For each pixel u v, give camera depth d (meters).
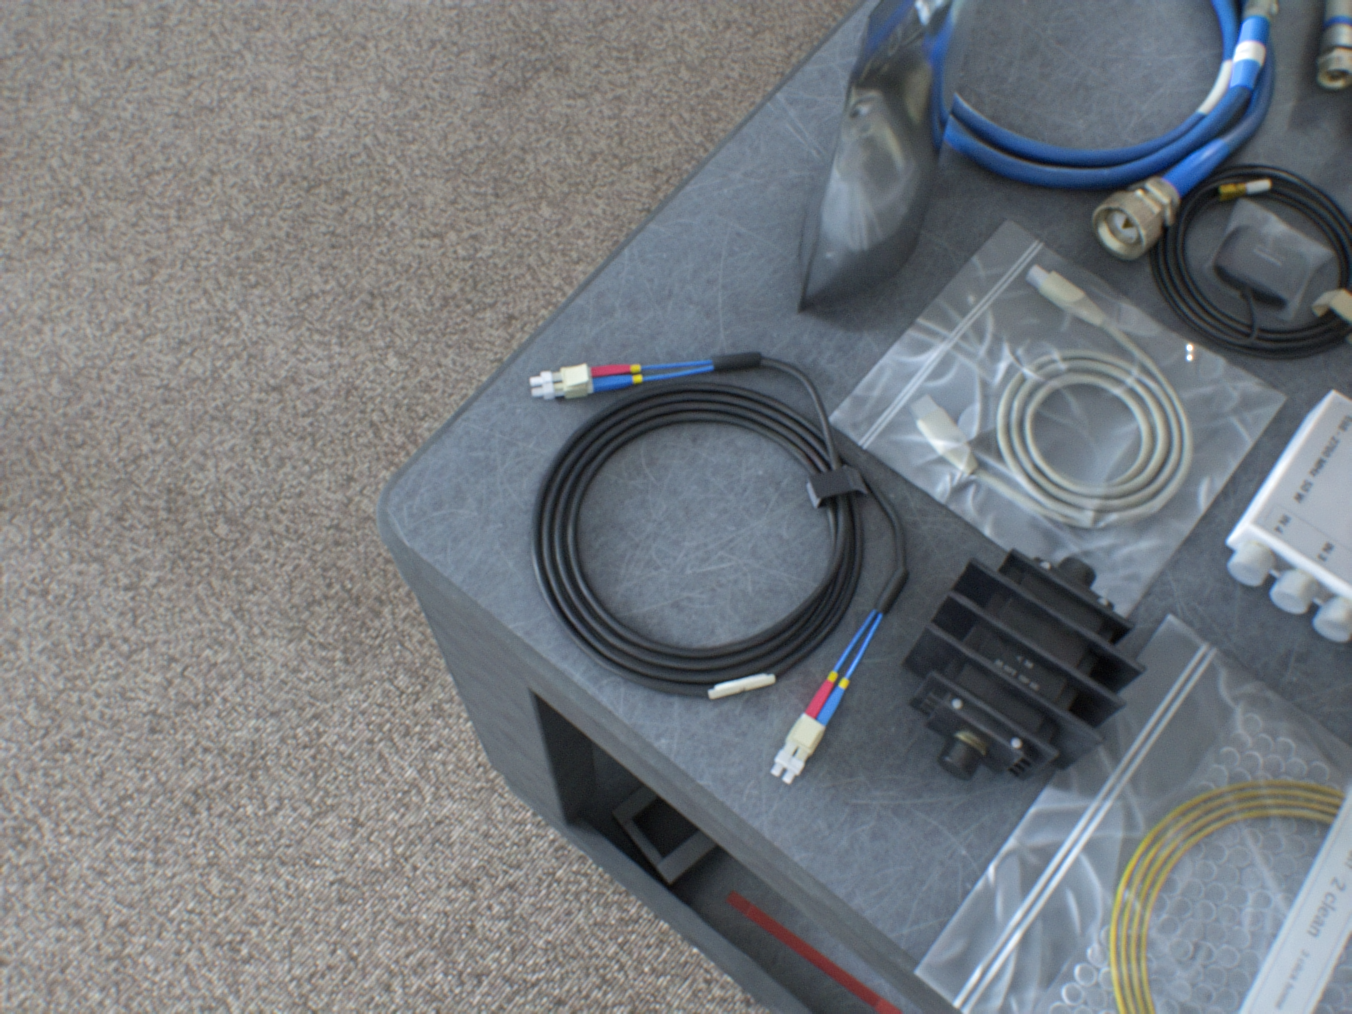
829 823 0.645
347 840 1.461
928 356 0.740
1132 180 0.774
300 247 1.733
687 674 0.666
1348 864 0.635
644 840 1.246
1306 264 0.754
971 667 0.620
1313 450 0.693
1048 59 0.816
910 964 0.624
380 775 1.487
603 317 0.744
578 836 1.240
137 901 1.432
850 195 0.654
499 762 1.205
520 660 0.688
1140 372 0.729
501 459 0.711
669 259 0.759
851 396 0.730
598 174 1.784
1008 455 0.709
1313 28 0.830
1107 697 0.608
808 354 0.738
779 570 0.692
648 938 1.431
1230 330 0.748
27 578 1.561
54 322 1.685
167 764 1.486
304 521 1.595
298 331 1.688
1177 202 0.754
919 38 0.590
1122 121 0.801
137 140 1.787
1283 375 0.741
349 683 1.525
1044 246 0.767
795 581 0.690
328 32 1.860
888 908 0.632
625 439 0.712
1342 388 0.738
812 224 0.694
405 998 1.403
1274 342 0.748
